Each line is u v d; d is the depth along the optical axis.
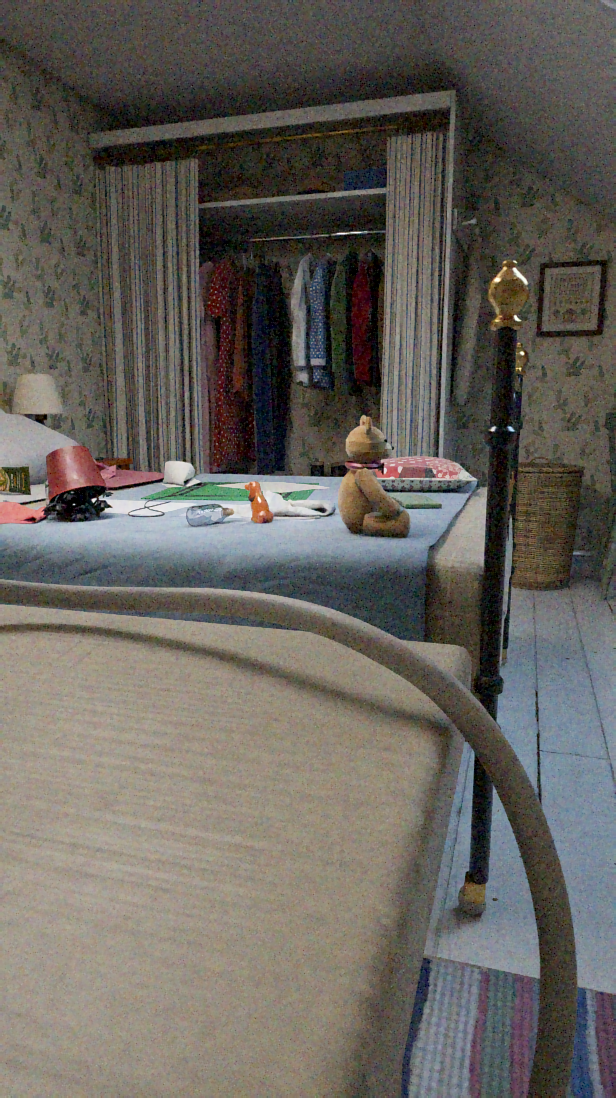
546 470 3.263
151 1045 0.063
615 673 2.312
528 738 1.848
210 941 0.075
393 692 0.143
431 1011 0.997
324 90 3.276
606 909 1.211
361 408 3.888
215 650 0.168
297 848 0.091
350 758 0.115
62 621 0.191
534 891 0.119
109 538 1.275
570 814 1.498
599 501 3.632
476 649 1.119
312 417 3.973
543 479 3.277
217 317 3.546
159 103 3.418
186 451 3.544
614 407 3.537
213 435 3.612
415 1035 0.959
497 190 3.515
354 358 3.318
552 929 0.118
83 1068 0.061
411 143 3.013
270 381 3.633
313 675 0.152
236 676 0.151
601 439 3.579
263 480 2.361
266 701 0.138
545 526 3.326
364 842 0.093
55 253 3.215
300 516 1.530
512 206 3.508
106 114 3.532
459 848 1.380
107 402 3.655
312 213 3.479
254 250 3.902
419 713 0.133
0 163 2.859
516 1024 0.976
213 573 1.208
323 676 0.151
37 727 0.126
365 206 3.360
